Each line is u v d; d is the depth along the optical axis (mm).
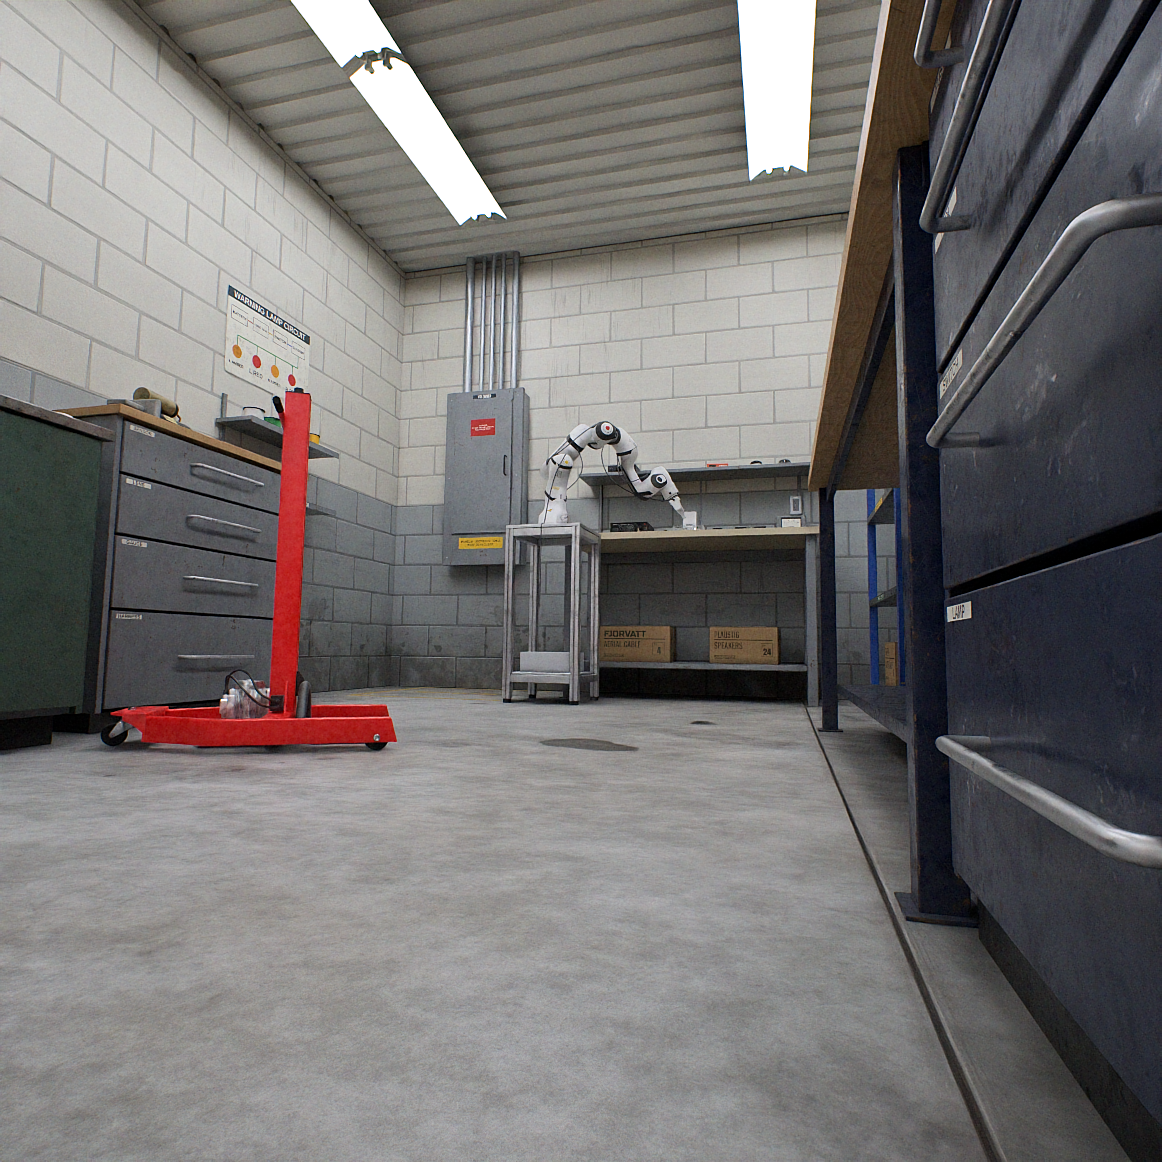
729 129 3678
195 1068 468
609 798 1326
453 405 4736
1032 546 458
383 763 1682
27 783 1389
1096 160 360
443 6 2975
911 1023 538
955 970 628
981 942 687
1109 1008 357
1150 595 313
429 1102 437
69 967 610
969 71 442
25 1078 455
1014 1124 424
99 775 1482
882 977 613
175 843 990
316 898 784
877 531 4120
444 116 3610
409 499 4937
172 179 3150
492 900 785
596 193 4186
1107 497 353
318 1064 475
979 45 422
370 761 1708
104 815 1143
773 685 4191
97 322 2795
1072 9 387
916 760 767
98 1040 499
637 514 4502
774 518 4279
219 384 3402
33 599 1803
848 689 2195
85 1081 453
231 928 698
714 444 4415
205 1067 469
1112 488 347
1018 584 486
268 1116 422
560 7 2982
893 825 1151
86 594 1941
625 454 3910
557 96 3457
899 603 2627
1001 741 528
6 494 1743
